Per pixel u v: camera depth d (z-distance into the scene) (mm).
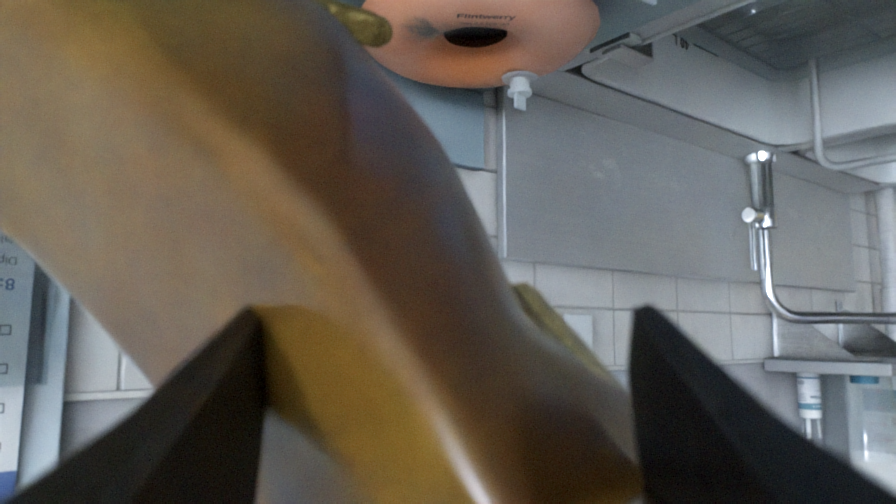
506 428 75
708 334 1043
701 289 1042
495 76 612
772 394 1161
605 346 881
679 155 1011
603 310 886
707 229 1042
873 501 55
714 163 1074
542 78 768
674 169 999
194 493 70
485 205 768
